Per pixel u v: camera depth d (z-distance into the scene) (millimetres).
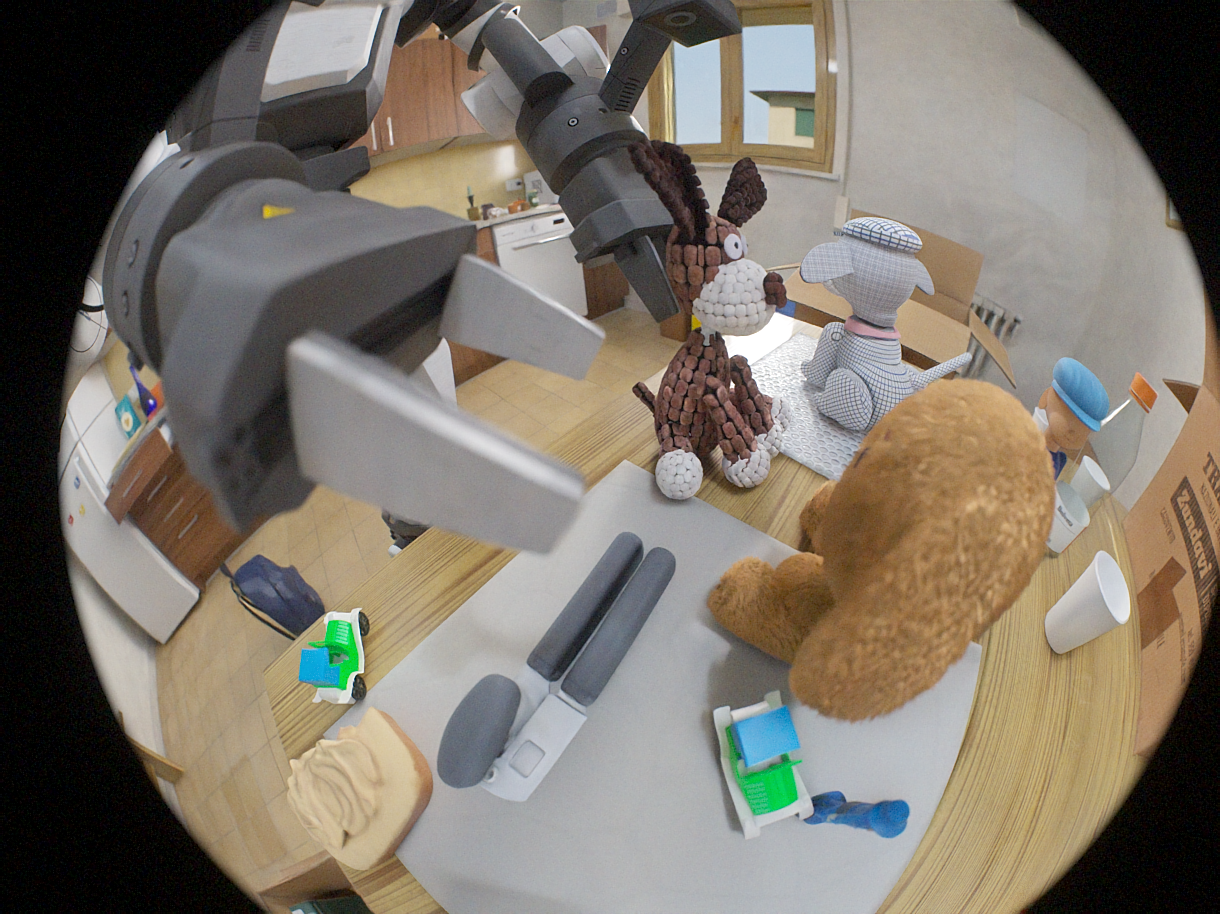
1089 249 417
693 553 253
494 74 148
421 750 143
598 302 2379
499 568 247
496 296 107
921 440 96
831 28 591
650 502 290
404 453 51
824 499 234
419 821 106
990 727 116
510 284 105
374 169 1147
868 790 117
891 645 82
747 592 185
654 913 78
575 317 116
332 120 109
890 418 119
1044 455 72
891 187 1045
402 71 705
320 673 130
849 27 525
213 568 845
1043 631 148
